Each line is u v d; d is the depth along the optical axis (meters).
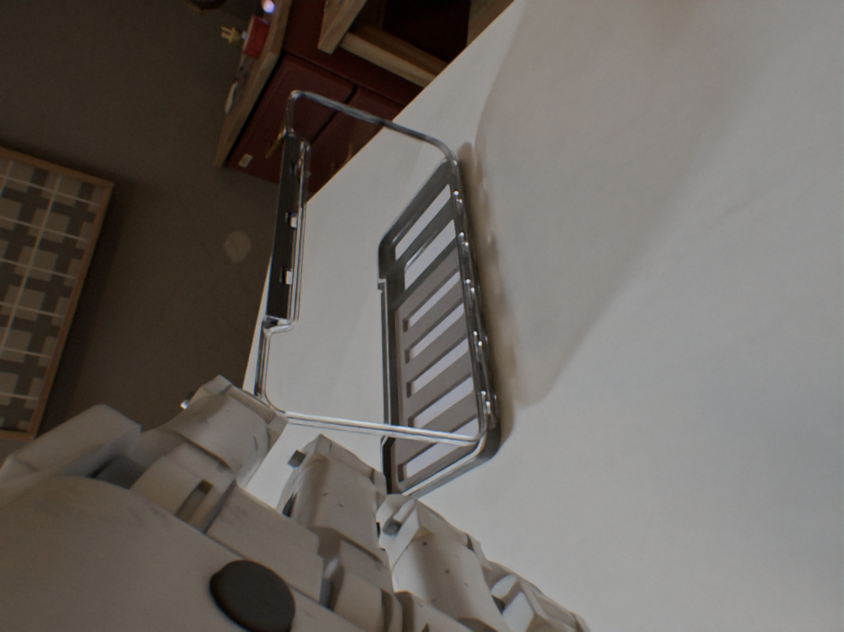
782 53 0.176
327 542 0.063
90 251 1.209
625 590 0.178
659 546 0.172
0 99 1.235
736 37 0.192
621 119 0.232
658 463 0.179
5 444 1.137
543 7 0.307
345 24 0.948
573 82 0.267
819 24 0.168
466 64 0.374
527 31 0.315
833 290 0.147
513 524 0.229
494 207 0.300
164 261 1.344
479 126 0.337
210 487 0.054
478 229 0.309
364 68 1.093
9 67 1.254
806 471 0.142
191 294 1.362
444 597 0.071
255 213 1.475
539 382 0.236
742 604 0.147
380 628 0.052
